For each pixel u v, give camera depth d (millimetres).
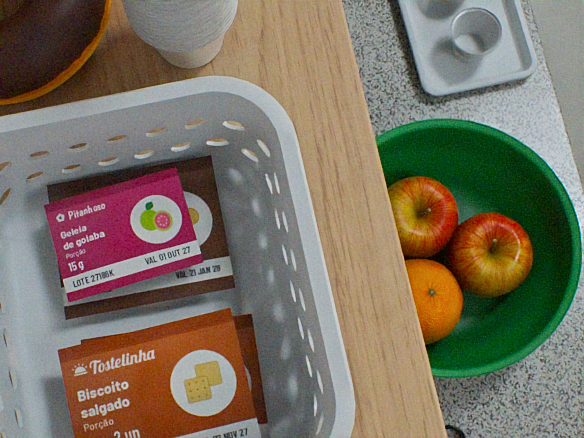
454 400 932
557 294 896
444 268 899
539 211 932
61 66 458
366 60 1010
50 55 453
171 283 451
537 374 937
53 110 418
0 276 451
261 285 459
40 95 468
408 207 906
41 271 461
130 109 419
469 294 953
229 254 462
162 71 485
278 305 457
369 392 449
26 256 463
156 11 407
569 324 948
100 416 426
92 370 432
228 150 467
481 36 1006
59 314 457
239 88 419
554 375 937
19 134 419
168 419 423
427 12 1019
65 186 462
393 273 462
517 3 1004
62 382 450
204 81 420
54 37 451
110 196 451
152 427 423
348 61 486
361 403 448
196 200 459
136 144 449
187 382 427
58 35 452
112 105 418
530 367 939
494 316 943
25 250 464
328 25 490
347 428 387
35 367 451
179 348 432
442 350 919
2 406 419
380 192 471
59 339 454
